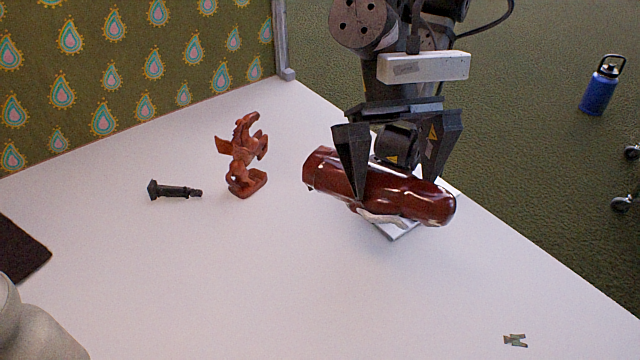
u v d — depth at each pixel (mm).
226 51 1027
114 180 830
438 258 677
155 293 628
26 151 842
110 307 607
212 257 682
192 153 897
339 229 728
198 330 581
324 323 591
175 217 752
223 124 981
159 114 1005
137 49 881
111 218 749
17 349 414
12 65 737
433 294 625
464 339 567
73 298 617
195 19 927
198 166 863
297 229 729
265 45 1090
